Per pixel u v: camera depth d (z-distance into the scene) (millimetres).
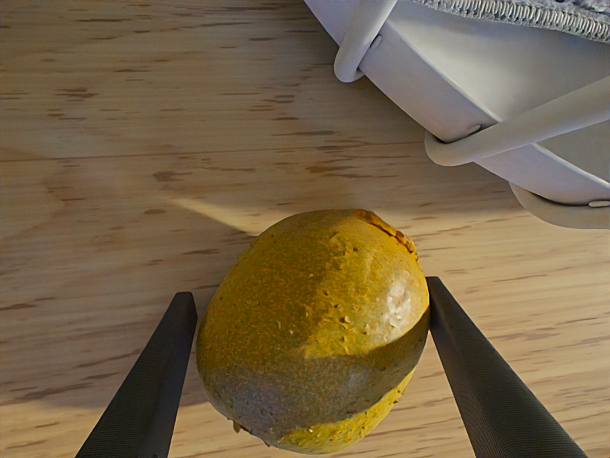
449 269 138
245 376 89
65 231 120
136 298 122
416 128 138
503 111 135
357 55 86
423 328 98
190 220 126
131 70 125
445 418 135
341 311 87
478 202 140
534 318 141
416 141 138
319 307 87
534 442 70
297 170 131
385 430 131
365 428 96
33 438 116
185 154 126
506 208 142
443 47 134
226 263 127
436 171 139
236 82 130
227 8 131
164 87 126
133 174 124
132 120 125
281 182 130
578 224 97
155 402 81
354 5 82
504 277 140
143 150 125
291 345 86
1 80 120
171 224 125
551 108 63
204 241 126
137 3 127
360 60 91
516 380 81
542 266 143
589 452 956
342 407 89
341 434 93
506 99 136
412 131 138
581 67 142
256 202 129
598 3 126
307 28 134
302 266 90
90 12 124
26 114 120
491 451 74
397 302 91
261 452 125
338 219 98
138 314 122
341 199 133
